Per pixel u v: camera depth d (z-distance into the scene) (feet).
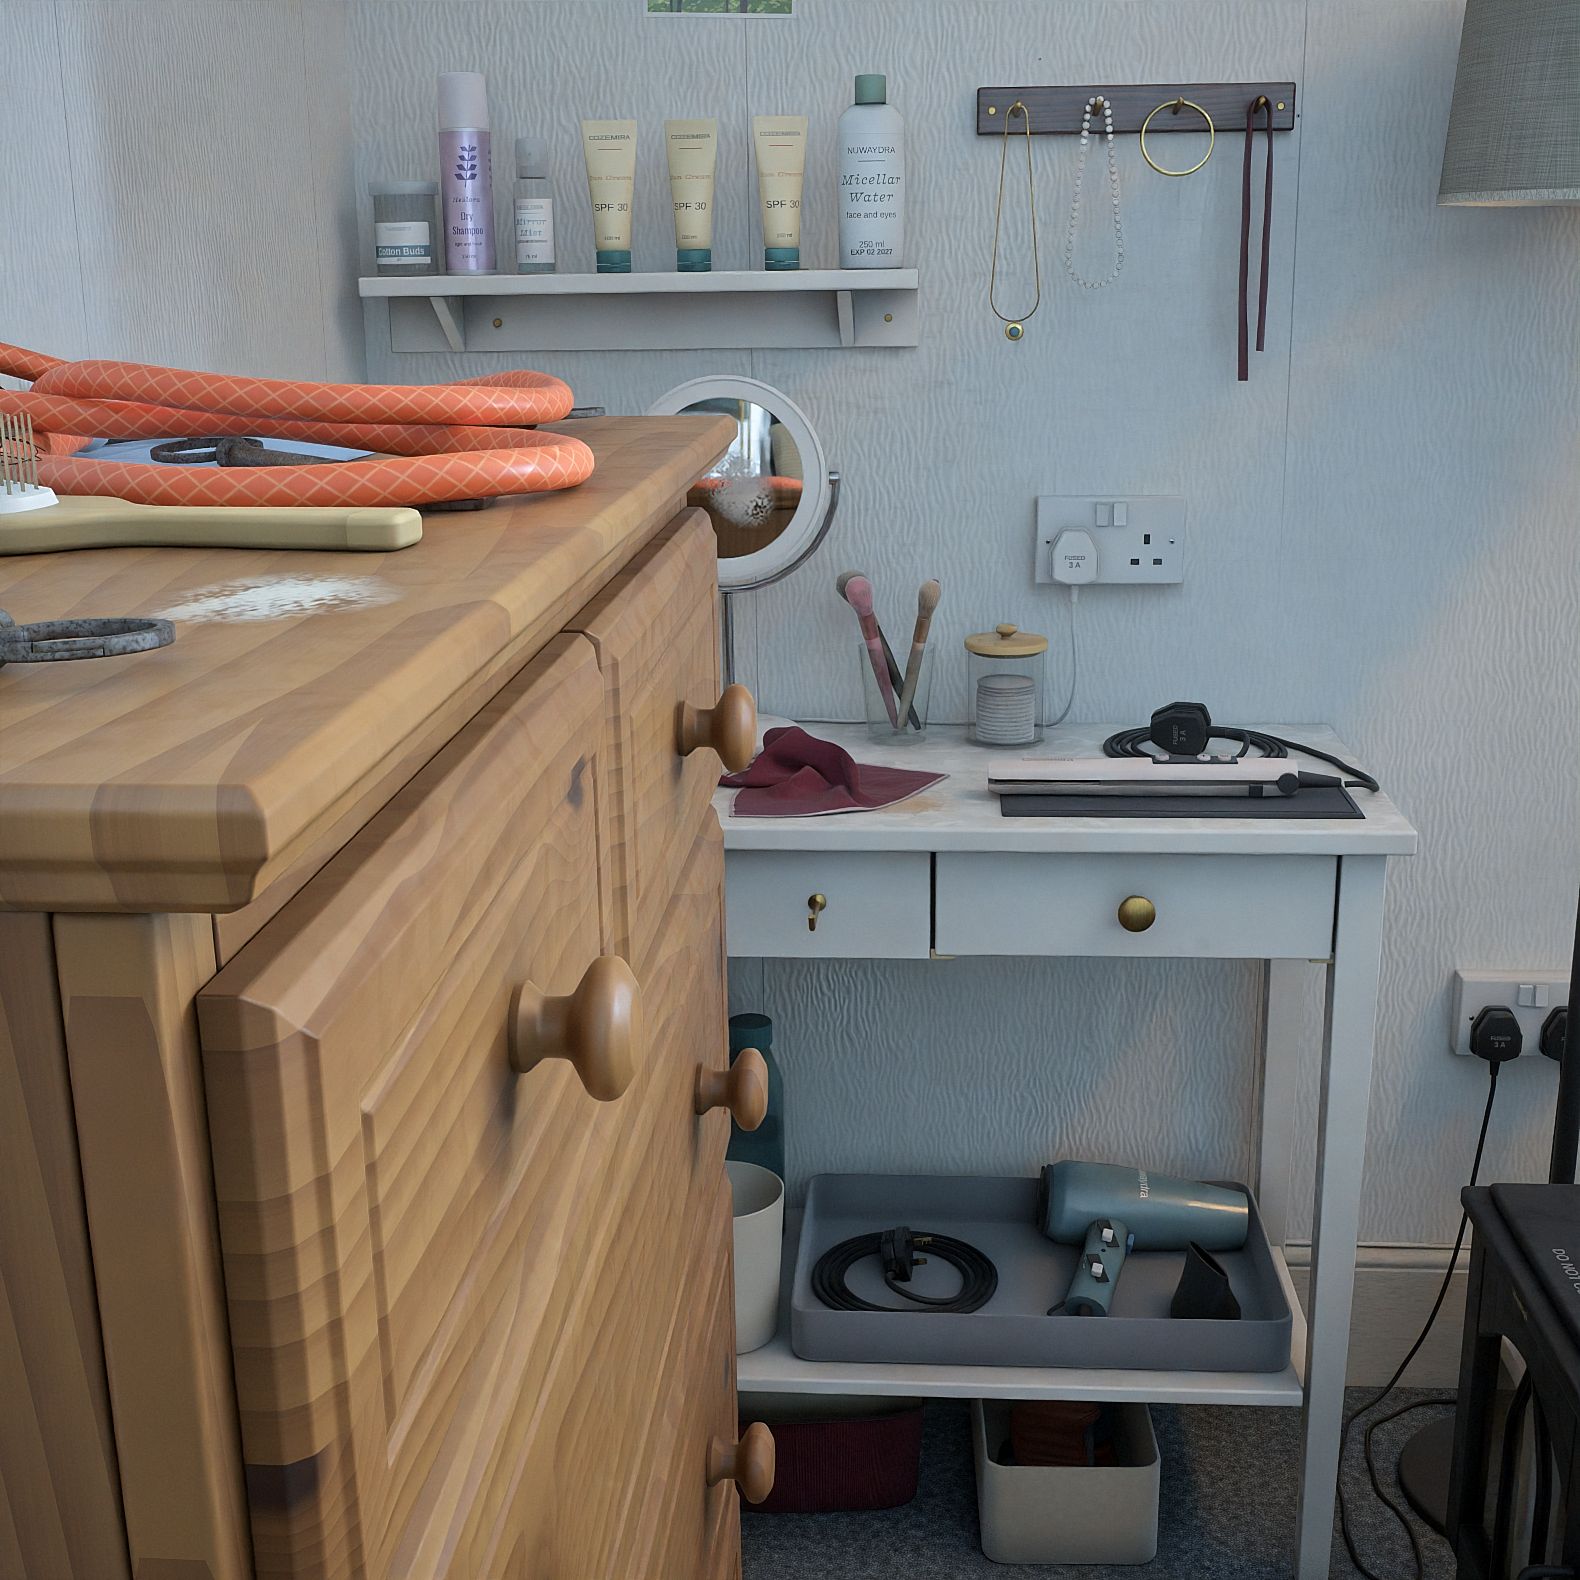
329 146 6.097
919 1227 6.902
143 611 1.642
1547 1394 4.716
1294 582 6.478
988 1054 6.997
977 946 5.593
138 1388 1.235
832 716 6.716
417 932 1.504
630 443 3.060
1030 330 6.330
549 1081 2.022
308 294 5.908
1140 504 6.339
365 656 1.439
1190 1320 5.955
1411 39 6.014
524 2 6.182
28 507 2.042
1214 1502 6.516
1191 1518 6.435
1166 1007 6.901
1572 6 4.973
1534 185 5.105
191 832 1.084
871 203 5.991
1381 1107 6.939
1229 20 6.040
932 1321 6.018
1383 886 5.440
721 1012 3.641
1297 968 6.607
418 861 1.555
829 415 6.450
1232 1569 6.180
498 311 6.404
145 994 1.163
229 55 5.227
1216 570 6.487
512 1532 1.852
